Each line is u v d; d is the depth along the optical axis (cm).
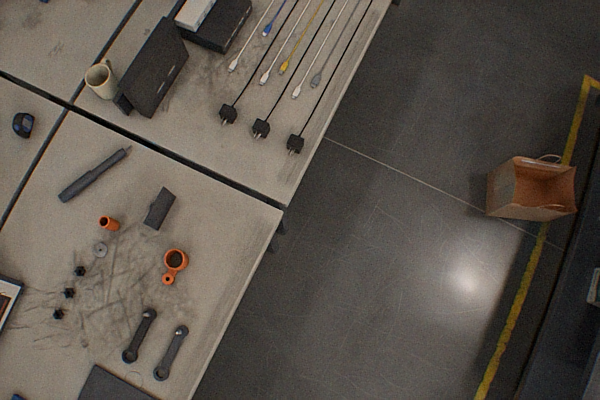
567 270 189.5
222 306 121.4
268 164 130.2
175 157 199.3
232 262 124.0
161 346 118.8
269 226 126.3
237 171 129.6
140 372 117.2
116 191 128.1
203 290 122.3
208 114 133.4
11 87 135.5
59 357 117.5
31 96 134.7
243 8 135.4
